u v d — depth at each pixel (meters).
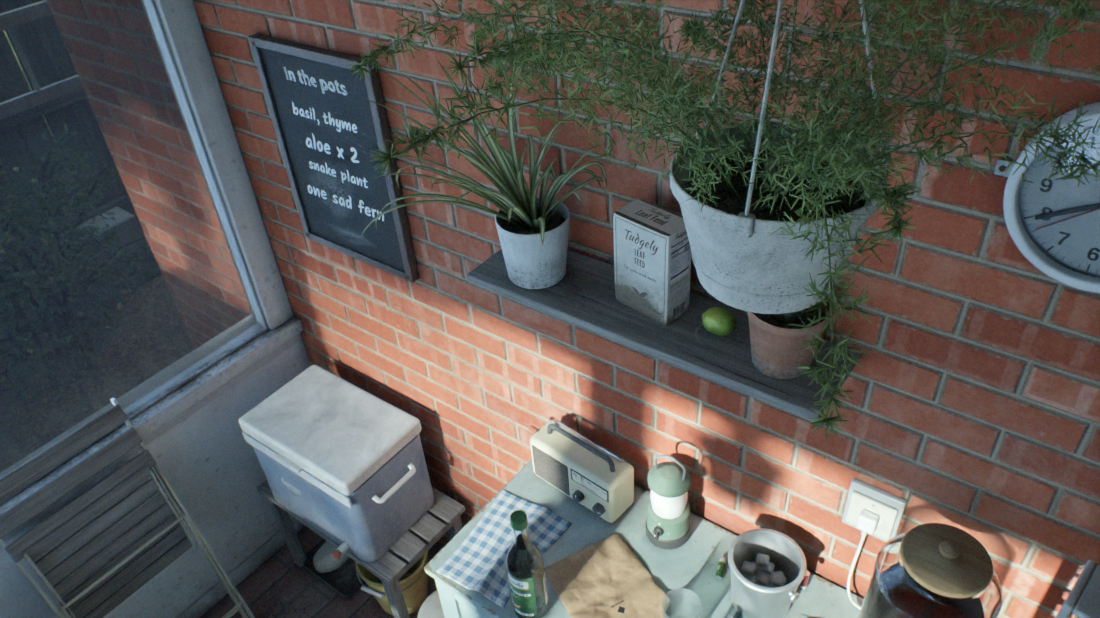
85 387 2.149
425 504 2.461
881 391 1.353
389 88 1.718
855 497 1.486
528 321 1.853
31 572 2.149
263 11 1.853
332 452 2.212
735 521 1.776
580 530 1.829
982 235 1.110
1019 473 1.273
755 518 1.730
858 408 1.406
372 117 1.777
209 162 2.205
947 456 1.339
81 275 3.654
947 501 1.388
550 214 1.500
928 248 1.171
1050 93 0.965
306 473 2.234
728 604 1.656
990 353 1.194
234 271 2.414
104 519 2.179
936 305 1.207
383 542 2.345
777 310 0.856
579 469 1.802
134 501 2.238
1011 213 1.023
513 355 1.962
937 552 1.228
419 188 1.846
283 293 2.541
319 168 2.018
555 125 1.426
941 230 1.141
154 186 2.759
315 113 1.903
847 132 0.675
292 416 2.337
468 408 2.233
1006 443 1.257
